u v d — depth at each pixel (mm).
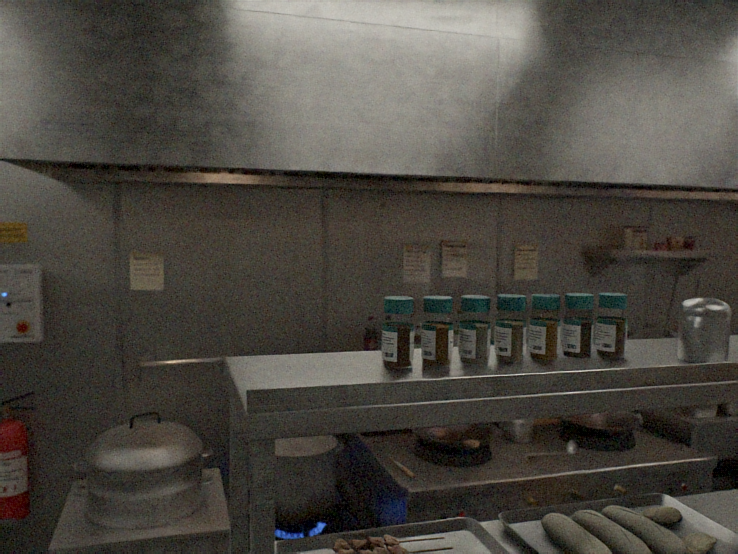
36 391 2997
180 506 2645
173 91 2018
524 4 2358
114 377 3091
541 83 2381
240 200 3195
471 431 3109
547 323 947
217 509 2730
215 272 3188
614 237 3835
